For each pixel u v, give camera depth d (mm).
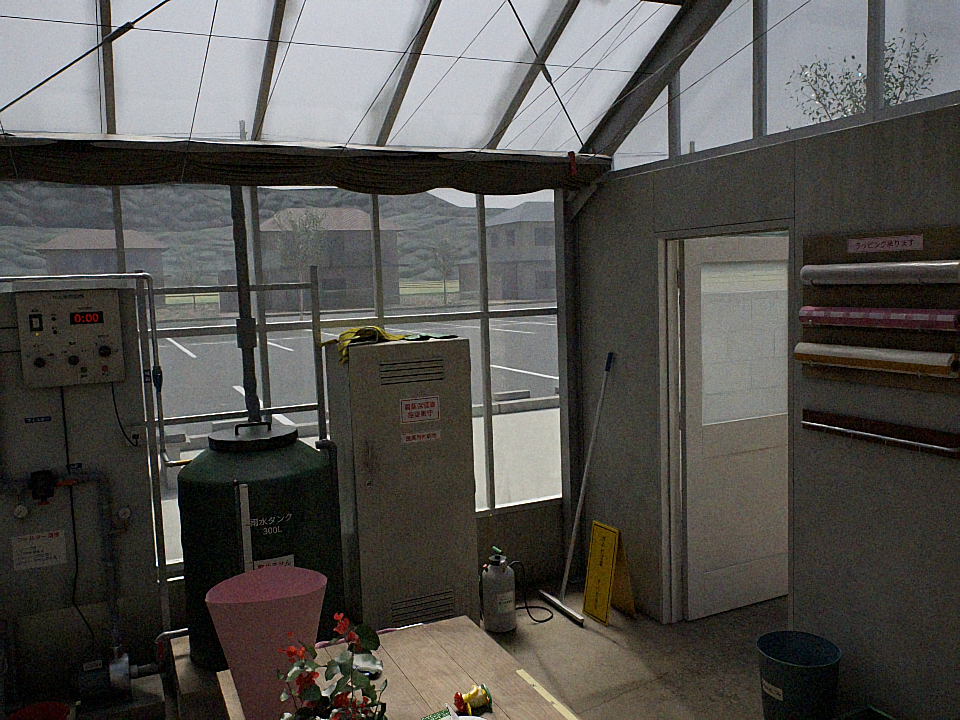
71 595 3634
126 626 3882
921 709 2869
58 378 3428
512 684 2119
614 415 4462
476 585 4052
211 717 3348
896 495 2890
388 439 3795
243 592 1971
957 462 2673
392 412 3793
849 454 3059
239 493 3272
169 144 3220
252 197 3975
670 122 3901
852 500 3064
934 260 2672
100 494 3615
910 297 2760
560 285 4683
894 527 2908
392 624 3877
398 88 3747
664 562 4176
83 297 3443
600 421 4595
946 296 2644
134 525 3721
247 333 3822
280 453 3446
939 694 2802
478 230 4527
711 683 3595
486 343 4574
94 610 3818
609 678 3668
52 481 3478
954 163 2604
